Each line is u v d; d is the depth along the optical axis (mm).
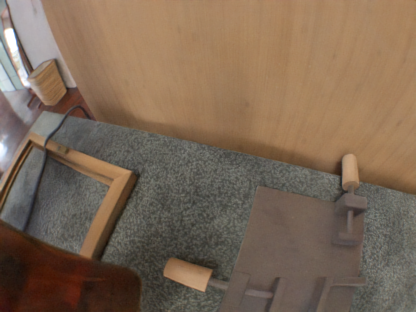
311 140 220
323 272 138
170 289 149
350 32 104
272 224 173
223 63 180
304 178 203
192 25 153
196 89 219
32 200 199
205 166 222
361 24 93
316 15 108
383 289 108
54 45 1481
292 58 150
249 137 256
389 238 142
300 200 183
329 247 151
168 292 148
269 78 176
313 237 160
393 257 127
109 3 144
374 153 190
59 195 210
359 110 158
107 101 291
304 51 139
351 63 126
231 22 141
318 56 137
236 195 200
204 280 131
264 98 198
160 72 212
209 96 222
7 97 2628
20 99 2280
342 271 134
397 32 76
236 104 218
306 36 127
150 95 250
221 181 210
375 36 93
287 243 161
